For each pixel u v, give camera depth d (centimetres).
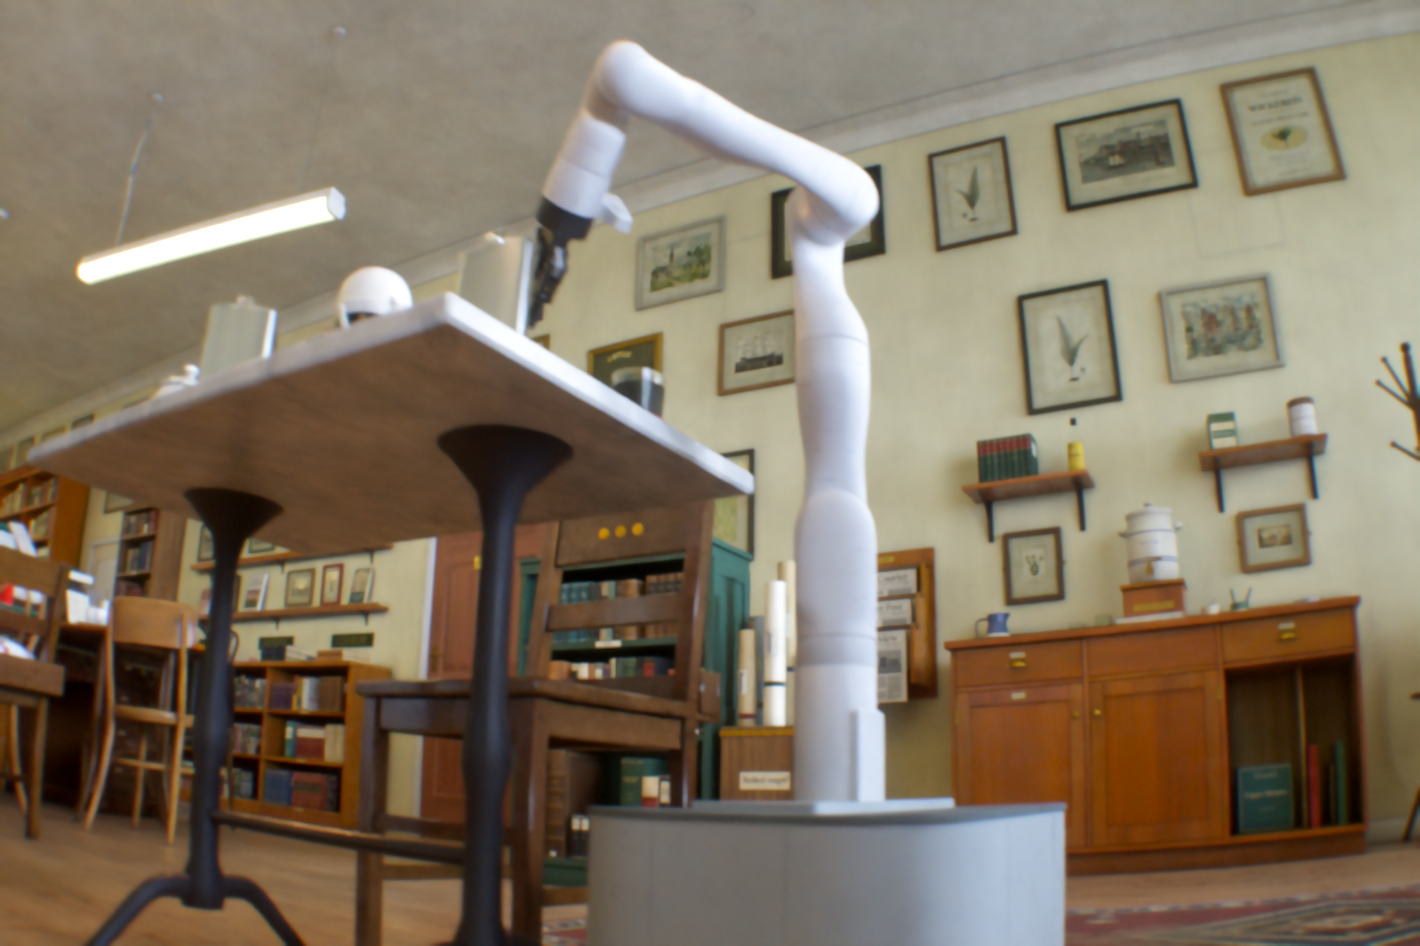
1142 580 385.4
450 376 101.6
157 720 330.8
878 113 521.5
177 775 327.6
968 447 463.5
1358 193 395.9
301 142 543.2
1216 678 340.7
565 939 205.4
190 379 131.6
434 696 147.6
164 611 338.2
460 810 553.5
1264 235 415.3
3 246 629.0
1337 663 348.6
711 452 129.7
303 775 577.3
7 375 860.9
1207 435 402.2
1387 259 383.2
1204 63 446.6
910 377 486.9
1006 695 378.9
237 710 623.0
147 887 123.1
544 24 460.6
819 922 83.6
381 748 153.3
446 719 145.8
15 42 431.5
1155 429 421.6
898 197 515.6
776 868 87.3
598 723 148.8
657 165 575.2
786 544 496.8
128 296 715.4
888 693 427.5
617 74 115.6
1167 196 443.3
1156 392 425.3
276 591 683.0
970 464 460.9
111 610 334.8
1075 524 429.6
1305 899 210.0
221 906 131.7
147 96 489.8
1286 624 332.3
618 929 95.4
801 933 84.2
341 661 577.3
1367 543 363.2
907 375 488.0
